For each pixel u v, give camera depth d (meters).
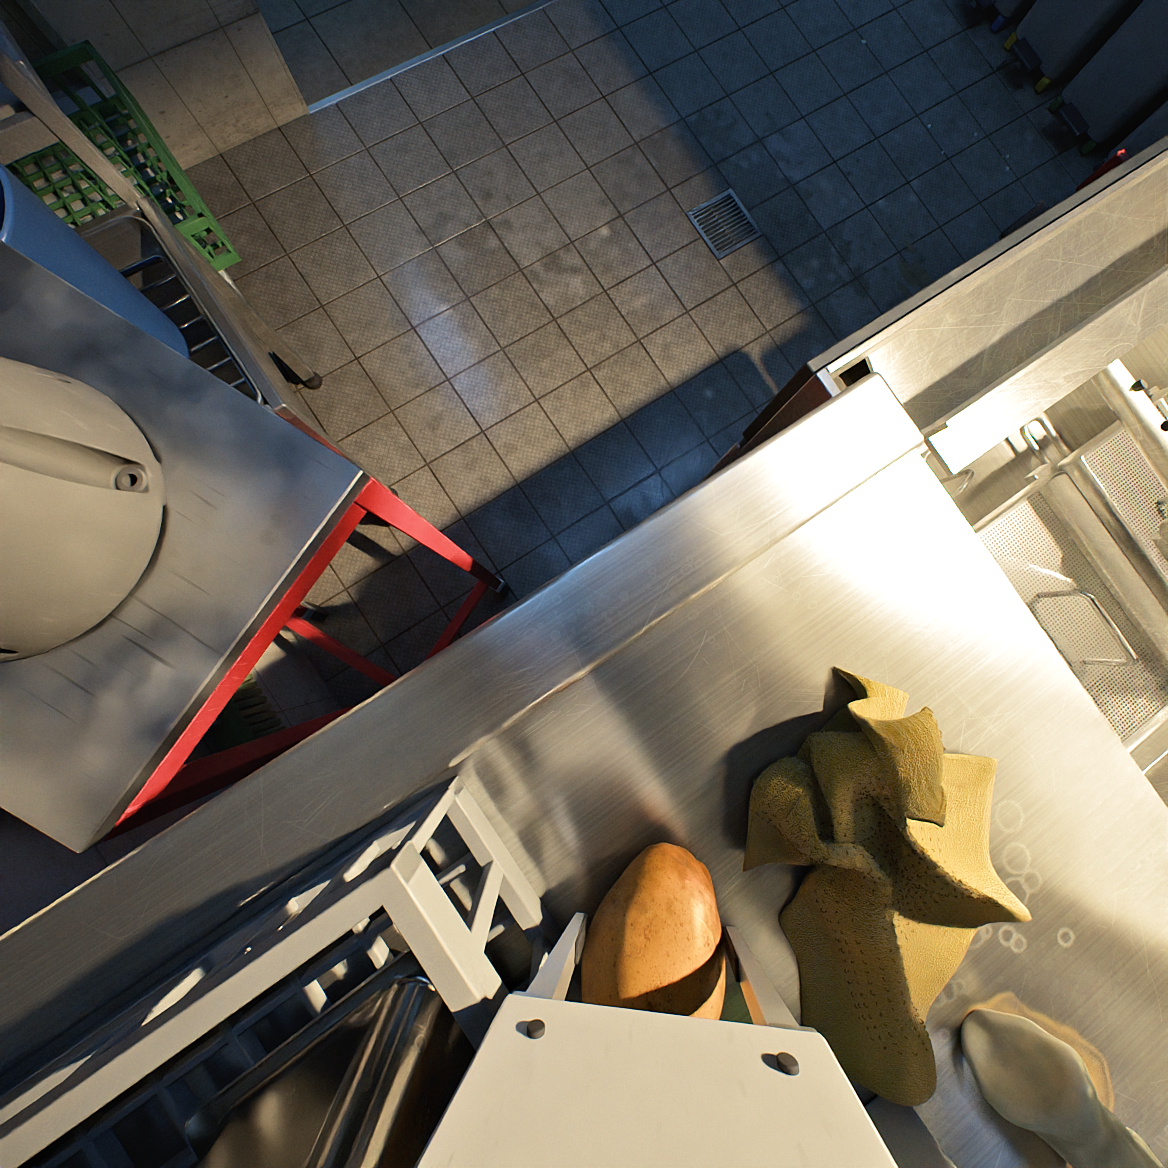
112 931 0.222
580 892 0.256
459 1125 0.093
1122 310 0.325
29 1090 0.187
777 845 0.263
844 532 0.290
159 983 0.222
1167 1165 0.262
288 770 0.235
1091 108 1.354
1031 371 0.314
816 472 0.277
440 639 0.918
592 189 1.263
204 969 0.214
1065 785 0.288
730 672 0.275
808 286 1.296
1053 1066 0.231
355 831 0.238
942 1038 0.267
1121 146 1.350
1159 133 1.279
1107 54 1.277
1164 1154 0.265
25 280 0.316
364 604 1.107
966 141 1.391
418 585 1.123
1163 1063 0.277
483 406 1.179
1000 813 0.282
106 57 0.946
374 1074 0.182
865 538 0.291
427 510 1.141
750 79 1.342
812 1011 0.259
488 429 1.176
